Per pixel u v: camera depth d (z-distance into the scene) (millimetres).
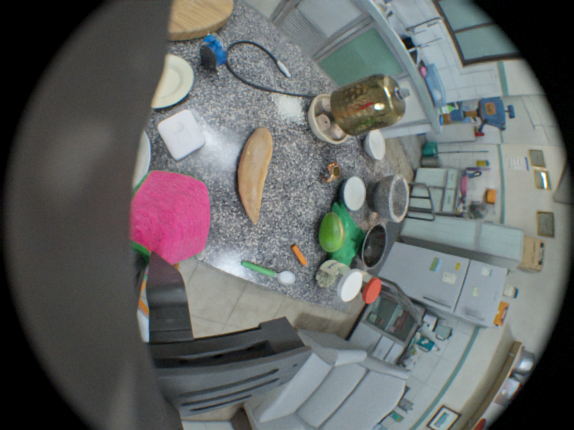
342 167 488
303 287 473
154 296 62
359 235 543
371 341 1817
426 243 2035
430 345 1430
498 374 651
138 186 157
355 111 294
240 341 64
